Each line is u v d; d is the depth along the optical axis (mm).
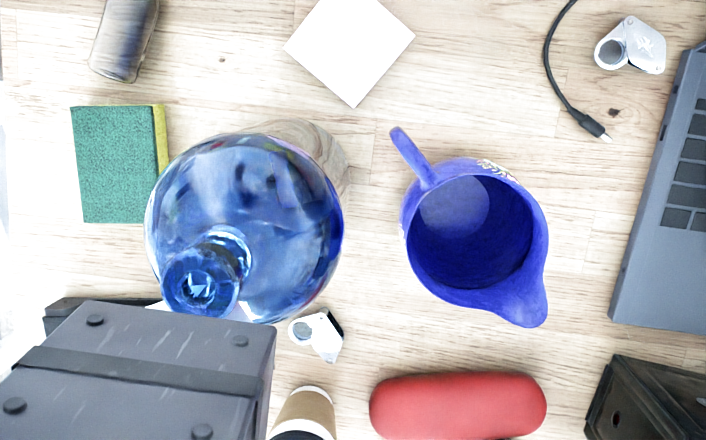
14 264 559
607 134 484
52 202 540
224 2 485
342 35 476
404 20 479
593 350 540
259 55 494
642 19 466
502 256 476
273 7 483
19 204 543
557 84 483
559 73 481
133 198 499
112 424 167
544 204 509
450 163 430
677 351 535
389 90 494
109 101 513
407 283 536
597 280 523
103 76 508
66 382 183
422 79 490
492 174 385
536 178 504
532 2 469
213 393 186
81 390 180
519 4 470
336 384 568
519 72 483
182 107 510
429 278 423
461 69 485
